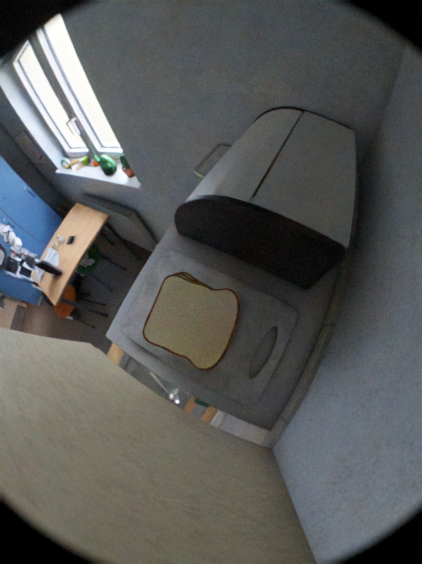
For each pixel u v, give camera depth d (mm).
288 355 267
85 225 1307
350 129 253
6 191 976
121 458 84
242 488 97
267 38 158
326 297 289
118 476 65
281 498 86
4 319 1569
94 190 1362
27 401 69
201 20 136
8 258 1043
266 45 177
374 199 231
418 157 101
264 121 289
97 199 1422
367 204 259
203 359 232
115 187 1149
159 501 58
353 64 128
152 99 422
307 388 222
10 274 1098
